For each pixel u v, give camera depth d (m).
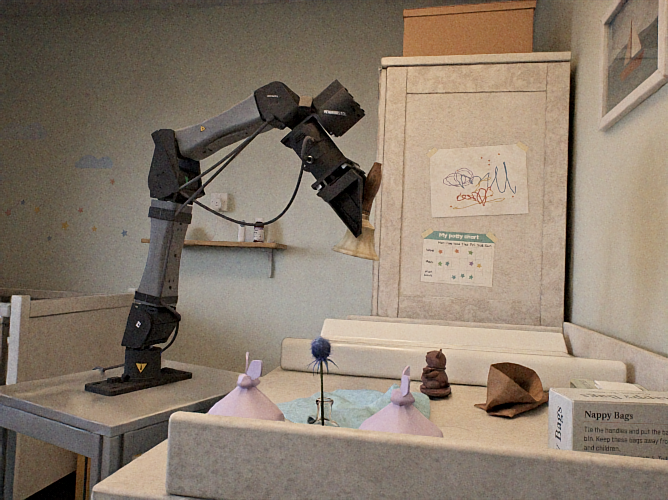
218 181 2.528
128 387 0.880
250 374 0.520
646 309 0.939
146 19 2.639
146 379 0.920
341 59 2.442
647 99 0.968
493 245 1.449
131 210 2.607
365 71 2.418
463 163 1.474
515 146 1.450
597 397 0.446
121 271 2.602
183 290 2.536
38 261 2.691
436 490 0.399
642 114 0.989
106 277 2.616
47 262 2.681
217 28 2.565
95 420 0.724
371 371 0.946
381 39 2.411
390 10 2.409
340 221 2.409
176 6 2.590
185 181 0.923
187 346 2.520
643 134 0.981
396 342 1.268
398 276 1.491
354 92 2.423
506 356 0.908
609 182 1.157
